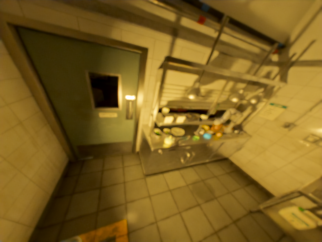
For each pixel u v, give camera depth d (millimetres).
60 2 700
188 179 1729
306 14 1281
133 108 1463
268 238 1191
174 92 1380
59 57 913
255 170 1822
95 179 1506
